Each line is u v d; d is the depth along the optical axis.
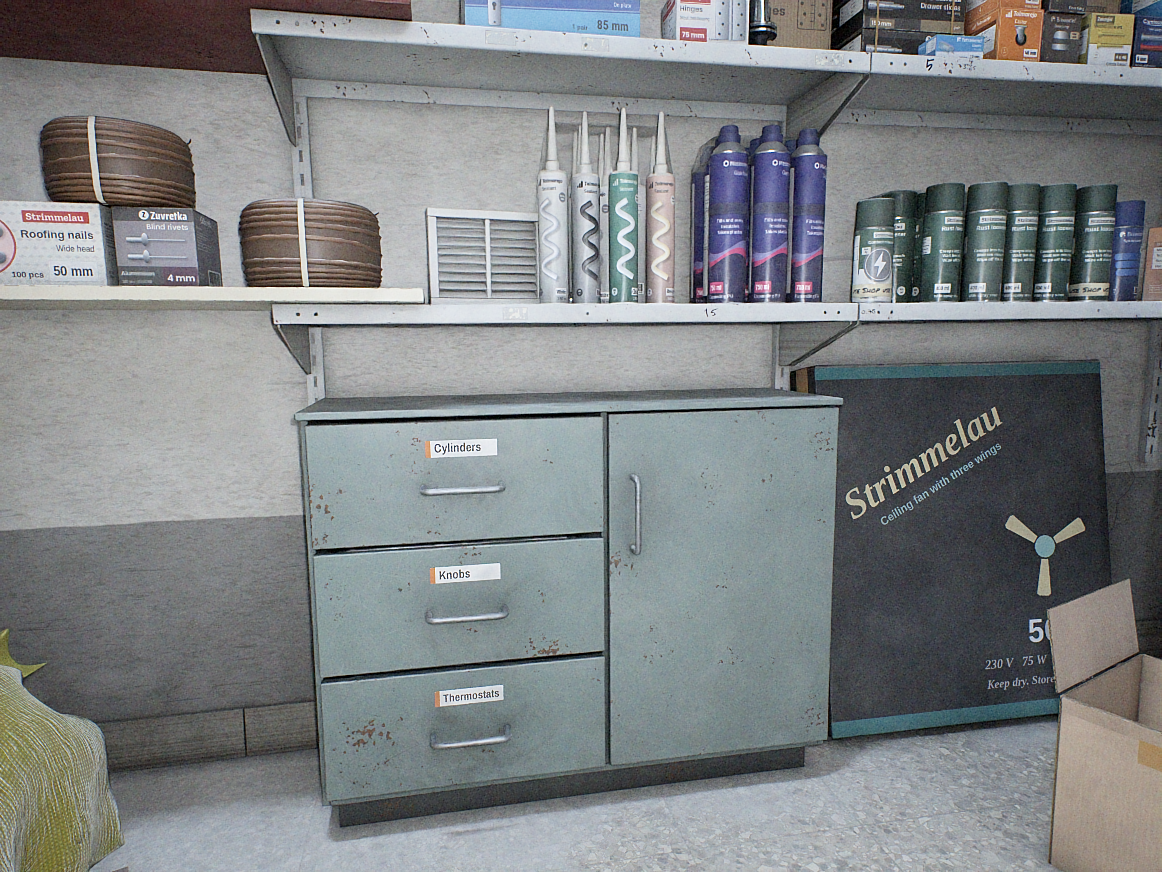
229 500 1.414
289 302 1.094
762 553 1.290
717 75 1.322
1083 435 1.608
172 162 1.084
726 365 1.571
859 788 1.353
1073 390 1.606
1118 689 1.230
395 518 1.158
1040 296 1.396
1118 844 1.082
